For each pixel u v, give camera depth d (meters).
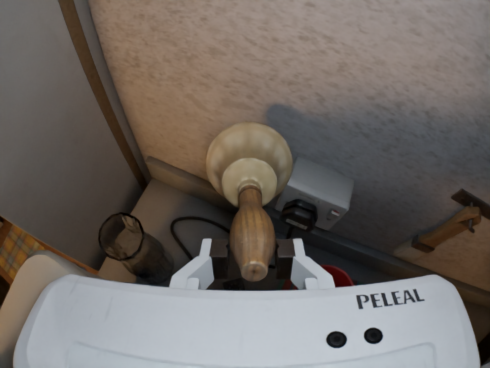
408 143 0.273
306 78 0.266
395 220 0.402
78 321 0.097
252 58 0.272
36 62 0.244
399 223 0.404
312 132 0.328
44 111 0.290
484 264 0.385
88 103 0.368
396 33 0.184
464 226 0.291
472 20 0.137
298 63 0.255
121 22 0.288
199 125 0.411
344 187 0.361
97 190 0.474
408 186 0.327
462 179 0.269
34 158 0.300
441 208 0.329
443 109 0.217
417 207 0.352
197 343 0.095
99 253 0.549
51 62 0.267
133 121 0.482
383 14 0.176
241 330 0.101
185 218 0.586
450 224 0.302
